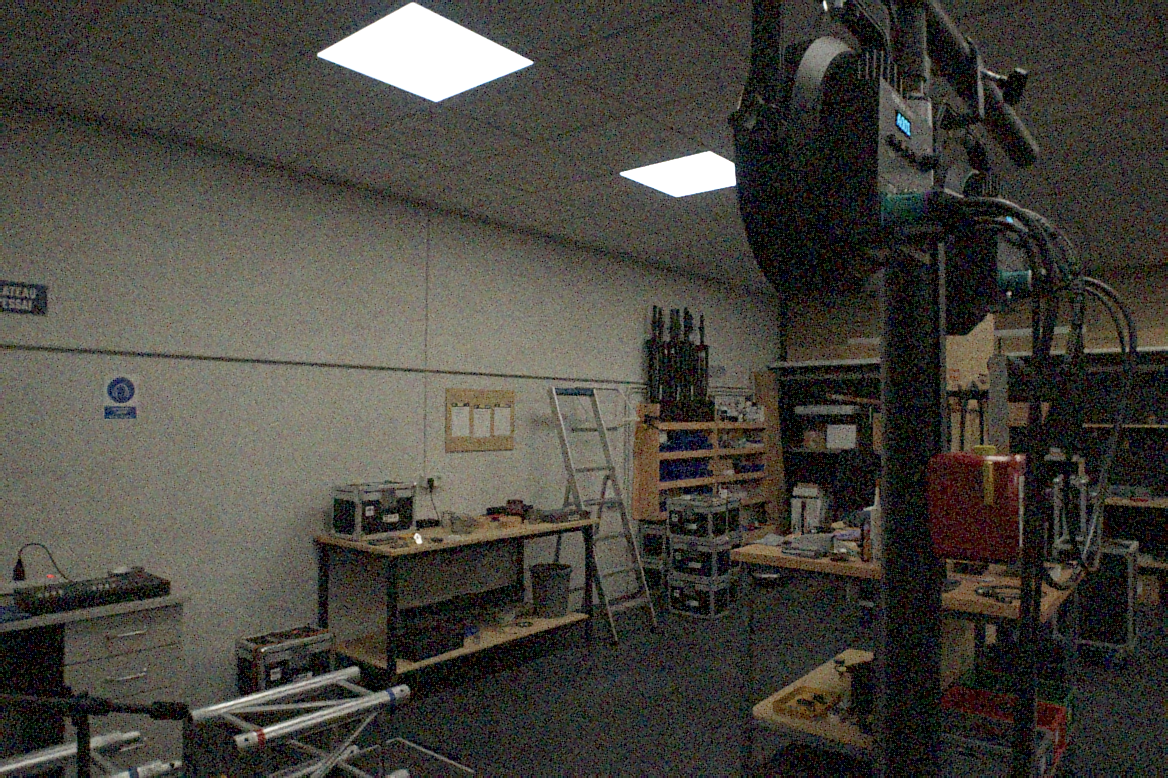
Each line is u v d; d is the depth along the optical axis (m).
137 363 3.502
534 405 5.512
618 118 3.366
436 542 3.971
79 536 3.303
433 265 4.836
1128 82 2.907
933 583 0.839
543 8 2.451
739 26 2.555
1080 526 5.560
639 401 6.470
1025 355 6.658
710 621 5.496
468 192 4.520
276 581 3.999
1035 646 0.618
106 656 2.790
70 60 2.787
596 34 2.621
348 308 4.364
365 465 4.431
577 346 5.884
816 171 0.629
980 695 3.025
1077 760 3.208
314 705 2.071
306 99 3.170
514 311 5.376
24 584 2.987
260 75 2.939
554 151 3.798
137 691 2.868
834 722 3.106
